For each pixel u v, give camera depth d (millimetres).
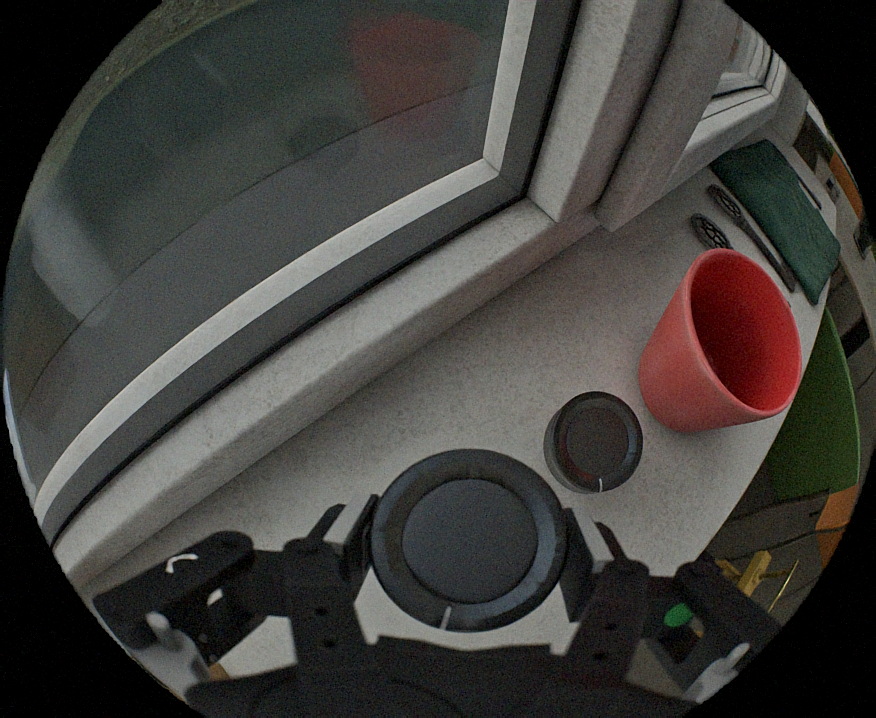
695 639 67
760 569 678
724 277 234
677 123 186
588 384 281
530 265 295
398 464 255
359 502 120
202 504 233
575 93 183
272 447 245
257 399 214
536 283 308
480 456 125
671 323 217
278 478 245
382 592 223
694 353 191
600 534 105
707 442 268
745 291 233
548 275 312
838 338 407
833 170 1036
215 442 203
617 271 318
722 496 252
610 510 249
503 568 108
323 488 246
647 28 128
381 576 104
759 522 1068
